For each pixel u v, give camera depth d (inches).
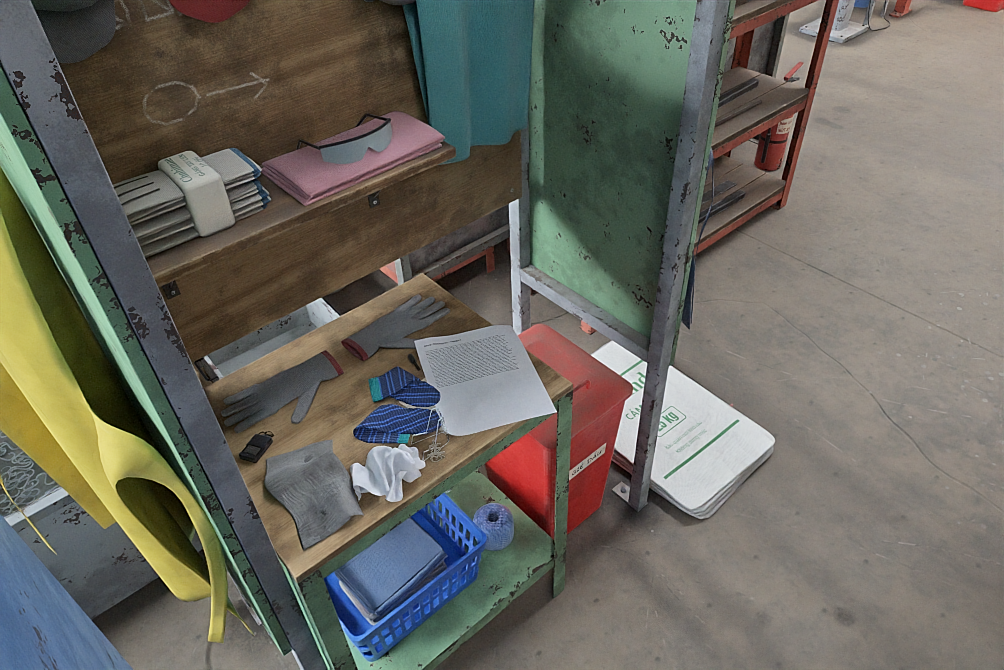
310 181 48.15
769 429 92.90
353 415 54.76
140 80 43.90
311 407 55.51
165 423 34.22
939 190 133.87
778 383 98.85
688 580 77.74
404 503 48.91
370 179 49.80
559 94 64.34
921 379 98.55
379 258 63.93
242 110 49.07
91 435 40.55
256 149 51.13
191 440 35.75
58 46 38.60
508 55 55.98
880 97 163.64
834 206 131.01
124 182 43.62
